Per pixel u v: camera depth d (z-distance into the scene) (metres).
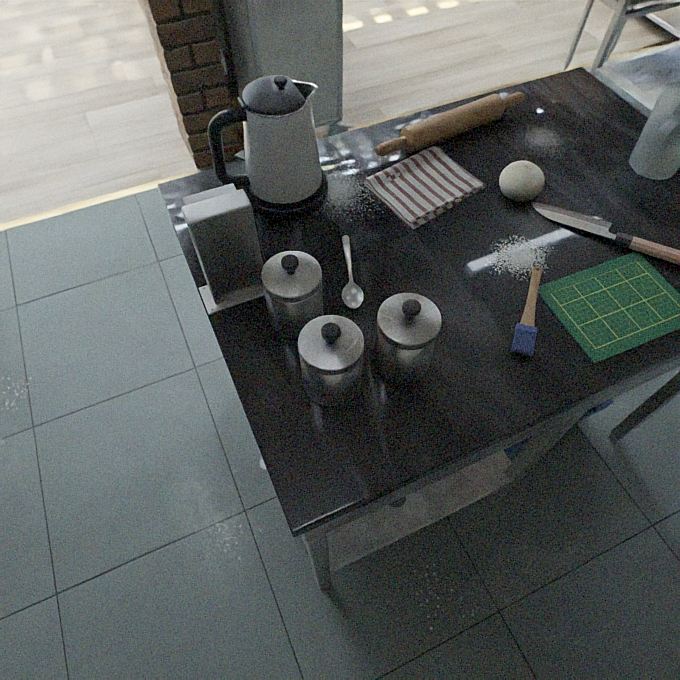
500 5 3.347
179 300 2.016
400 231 1.024
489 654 1.376
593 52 3.040
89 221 2.249
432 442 0.782
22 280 2.065
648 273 0.965
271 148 0.924
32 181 2.388
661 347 0.878
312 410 0.810
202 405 1.771
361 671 1.353
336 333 0.709
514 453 1.684
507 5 3.348
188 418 1.744
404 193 1.076
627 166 1.137
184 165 2.457
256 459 1.666
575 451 1.689
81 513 1.569
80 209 2.290
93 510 1.574
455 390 0.831
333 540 1.307
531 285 0.937
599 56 2.540
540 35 3.143
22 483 1.618
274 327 0.882
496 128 1.209
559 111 1.248
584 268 0.974
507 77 2.888
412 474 0.754
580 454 1.684
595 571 1.490
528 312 0.900
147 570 1.483
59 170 2.431
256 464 1.657
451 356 0.866
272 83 0.910
